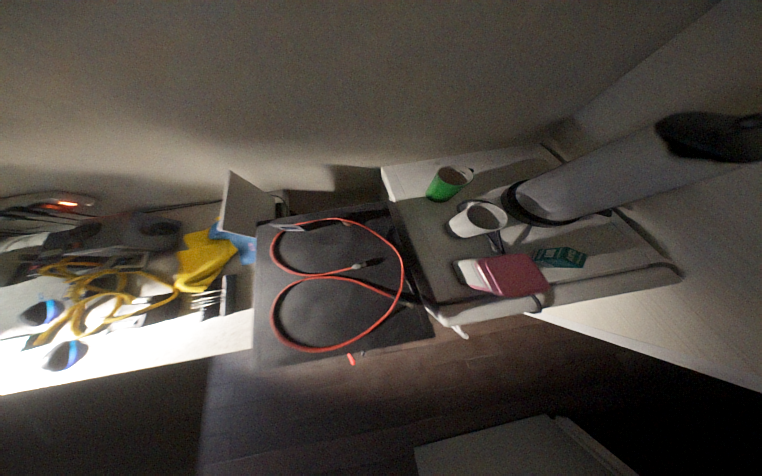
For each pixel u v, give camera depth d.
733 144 0.165
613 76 0.326
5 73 0.188
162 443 0.812
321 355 0.223
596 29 0.244
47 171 0.319
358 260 0.277
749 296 0.272
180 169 0.371
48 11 0.155
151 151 0.315
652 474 0.711
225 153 0.349
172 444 0.809
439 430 0.793
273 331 0.237
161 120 0.264
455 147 0.464
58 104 0.223
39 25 0.161
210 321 0.367
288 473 0.754
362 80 0.257
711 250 0.292
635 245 0.335
